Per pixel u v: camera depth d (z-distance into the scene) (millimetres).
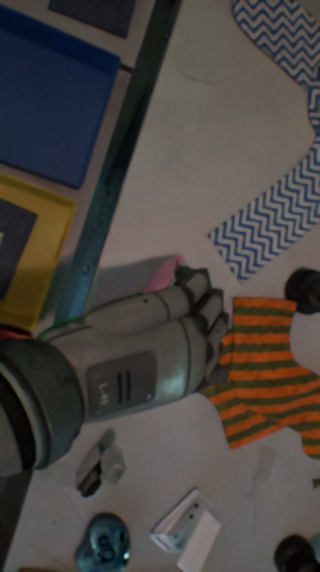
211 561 448
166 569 435
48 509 396
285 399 431
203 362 230
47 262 618
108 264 387
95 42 606
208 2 385
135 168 384
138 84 1345
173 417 419
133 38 620
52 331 192
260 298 425
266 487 455
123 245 388
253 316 423
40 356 168
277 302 422
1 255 596
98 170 626
